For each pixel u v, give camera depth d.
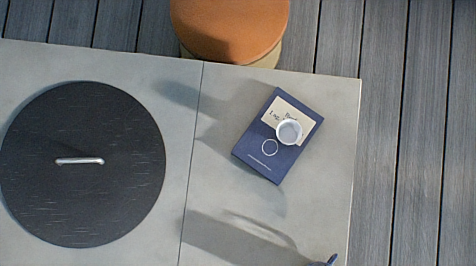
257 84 1.732
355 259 2.148
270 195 1.682
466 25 2.287
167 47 2.269
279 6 1.908
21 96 1.723
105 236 1.654
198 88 1.729
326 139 1.707
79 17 2.286
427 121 2.228
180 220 1.670
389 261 2.167
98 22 2.283
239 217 1.672
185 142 1.704
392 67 2.260
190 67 1.739
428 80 2.253
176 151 1.700
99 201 1.662
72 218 1.657
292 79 1.735
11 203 1.668
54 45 1.748
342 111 1.720
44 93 1.720
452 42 2.277
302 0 2.301
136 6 2.294
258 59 1.946
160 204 1.676
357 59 2.265
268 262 1.653
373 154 2.208
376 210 2.175
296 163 1.696
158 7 2.294
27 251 1.655
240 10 1.904
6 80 1.731
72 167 1.673
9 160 1.685
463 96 2.244
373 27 2.284
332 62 2.262
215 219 1.670
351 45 2.273
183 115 1.717
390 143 2.214
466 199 2.183
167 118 1.715
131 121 1.702
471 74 2.257
